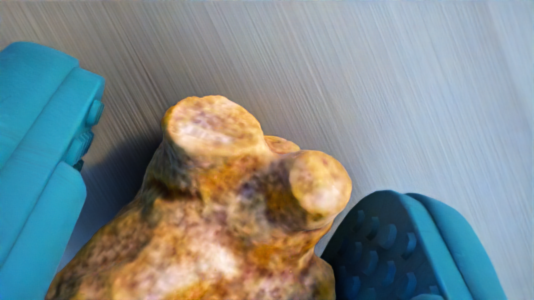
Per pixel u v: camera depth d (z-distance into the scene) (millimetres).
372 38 84
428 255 59
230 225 64
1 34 83
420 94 86
